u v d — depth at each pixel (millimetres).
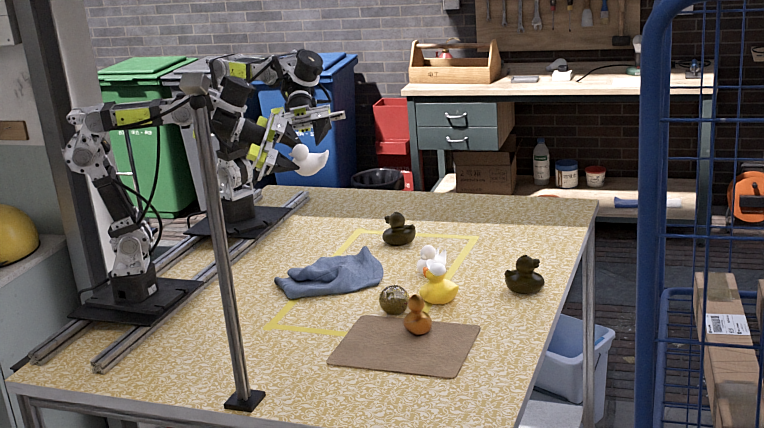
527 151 5093
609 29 4701
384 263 2272
